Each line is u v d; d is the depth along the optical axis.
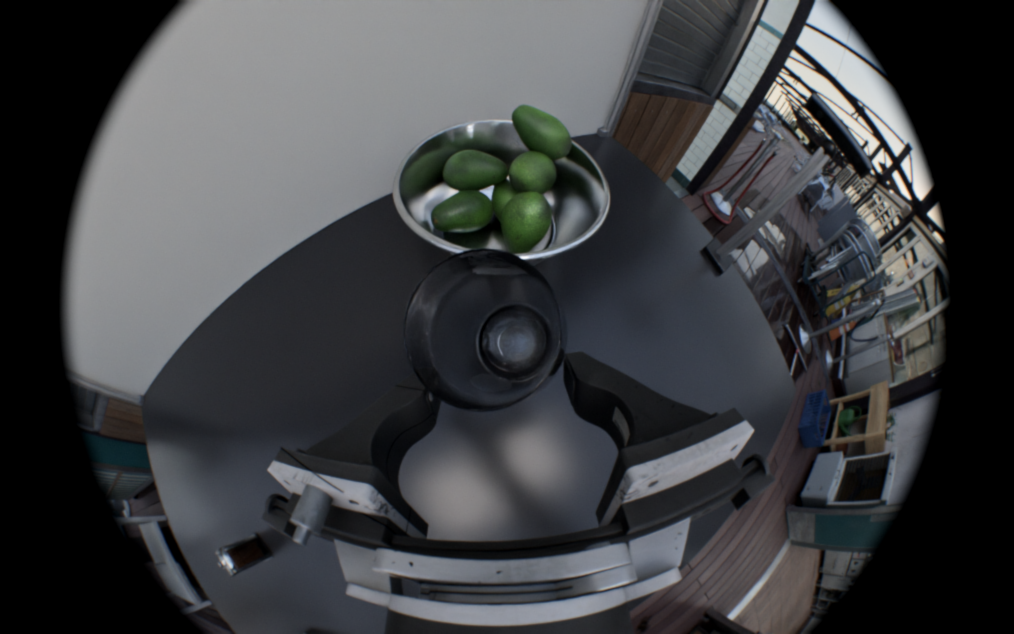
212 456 0.170
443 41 0.190
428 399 0.103
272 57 0.092
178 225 0.127
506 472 0.233
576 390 0.101
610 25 0.223
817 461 0.725
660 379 0.280
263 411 0.222
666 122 0.625
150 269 0.107
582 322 0.302
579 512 0.217
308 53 0.117
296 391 0.240
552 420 0.257
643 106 0.515
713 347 0.301
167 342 0.185
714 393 0.274
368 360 0.266
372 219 0.342
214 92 0.069
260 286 0.287
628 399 0.080
